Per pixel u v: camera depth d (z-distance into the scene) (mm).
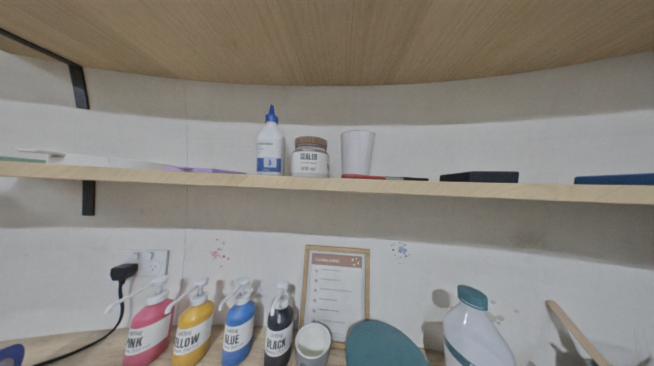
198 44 390
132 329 436
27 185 561
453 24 322
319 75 448
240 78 485
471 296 337
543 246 462
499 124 461
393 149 481
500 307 473
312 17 308
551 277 463
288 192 509
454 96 467
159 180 289
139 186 543
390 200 486
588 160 451
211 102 519
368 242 494
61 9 381
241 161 518
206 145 524
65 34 439
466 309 345
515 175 304
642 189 241
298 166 352
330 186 268
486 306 335
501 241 468
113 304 395
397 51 370
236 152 518
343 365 428
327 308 479
